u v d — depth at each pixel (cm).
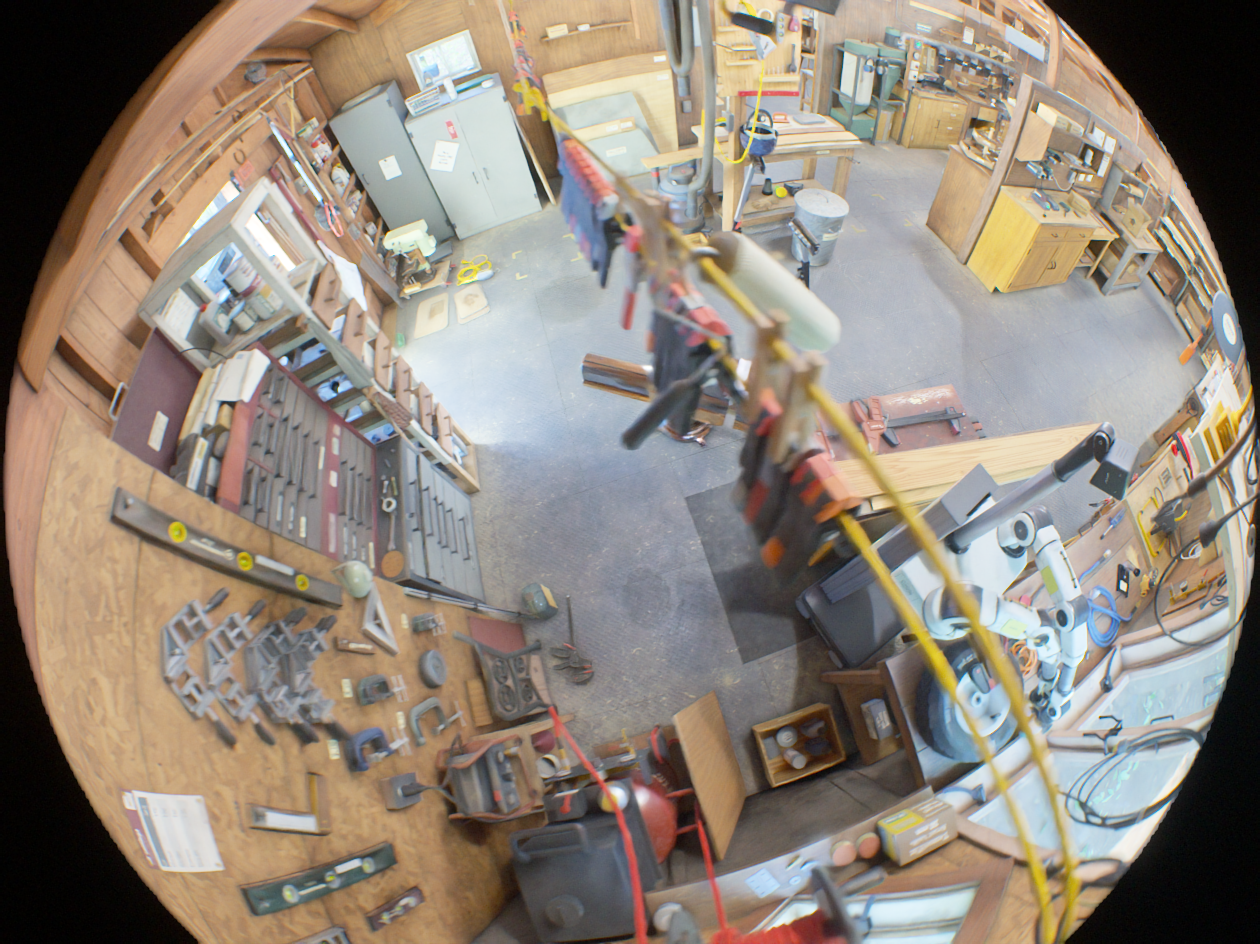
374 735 92.5
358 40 210.9
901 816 79.1
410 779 98.5
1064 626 74.9
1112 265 253.7
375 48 226.3
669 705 203.0
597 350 299.1
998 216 238.6
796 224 235.5
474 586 217.9
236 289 106.0
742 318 295.6
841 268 307.7
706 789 130.9
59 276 17.2
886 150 391.1
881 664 125.6
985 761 20.5
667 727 197.0
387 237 306.2
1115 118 176.9
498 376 302.0
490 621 200.9
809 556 41.4
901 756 144.6
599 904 78.4
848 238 322.7
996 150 212.8
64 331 48.0
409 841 88.1
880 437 152.1
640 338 298.7
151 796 27.4
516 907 107.7
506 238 375.4
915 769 109.3
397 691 111.3
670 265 48.9
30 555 16.9
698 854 128.1
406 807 95.0
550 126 362.1
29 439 18.6
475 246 378.1
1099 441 49.4
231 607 67.5
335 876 56.6
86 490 35.2
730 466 251.0
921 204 339.9
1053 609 114.2
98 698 26.0
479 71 287.3
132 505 45.7
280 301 122.0
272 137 185.3
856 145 251.8
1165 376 224.3
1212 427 27.4
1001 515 81.9
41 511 22.1
